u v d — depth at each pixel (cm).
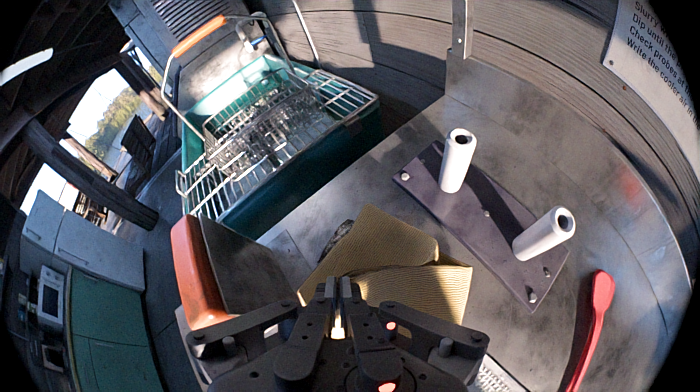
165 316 122.7
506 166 25.7
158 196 208.5
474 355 5.7
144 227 172.5
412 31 40.0
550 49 17.5
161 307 128.0
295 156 45.0
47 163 56.5
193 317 11.1
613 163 12.2
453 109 33.6
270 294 19.7
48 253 46.7
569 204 19.7
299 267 27.0
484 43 28.1
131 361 74.2
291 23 81.7
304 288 23.9
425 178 27.4
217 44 85.2
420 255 22.2
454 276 17.9
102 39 105.7
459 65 28.1
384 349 5.6
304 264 27.0
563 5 10.0
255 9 97.9
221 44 86.6
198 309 11.4
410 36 41.8
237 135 38.4
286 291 23.6
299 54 103.8
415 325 8.0
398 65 53.8
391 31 45.1
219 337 6.3
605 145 12.6
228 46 89.9
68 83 75.6
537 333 14.5
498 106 27.0
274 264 26.7
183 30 68.4
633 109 8.3
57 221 64.7
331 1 50.9
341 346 6.9
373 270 16.5
